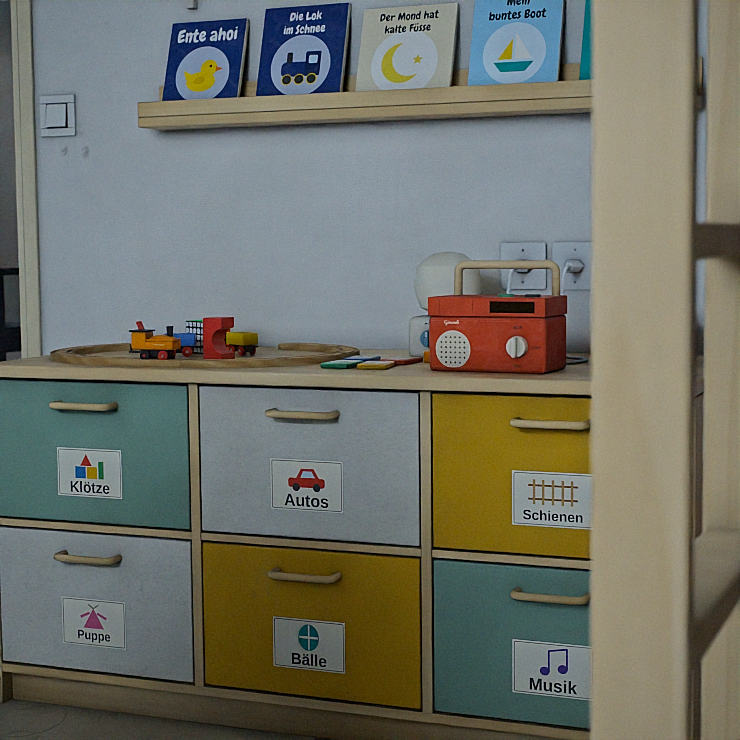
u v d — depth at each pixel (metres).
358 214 2.901
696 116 0.894
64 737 2.502
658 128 0.892
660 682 0.921
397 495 2.361
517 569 2.296
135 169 3.079
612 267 0.910
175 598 2.531
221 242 3.019
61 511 2.603
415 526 2.354
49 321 3.191
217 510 2.486
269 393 2.430
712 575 1.140
